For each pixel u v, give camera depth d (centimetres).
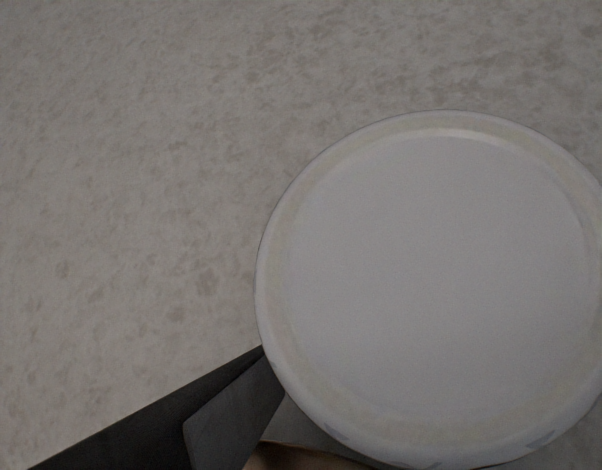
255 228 20.8
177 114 25.4
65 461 5.9
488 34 21.8
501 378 8.0
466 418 7.9
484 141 10.0
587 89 19.1
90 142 26.6
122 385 19.5
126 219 23.3
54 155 27.2
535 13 21.6
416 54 22.5
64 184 25.8
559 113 19.0
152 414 7.5
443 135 10.4
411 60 22.4
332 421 8.5
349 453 15.9
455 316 8.7
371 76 22.6
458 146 10.2
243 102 24.3
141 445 6.6
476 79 20.9
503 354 8.2
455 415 8.0
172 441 7.1
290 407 17.2
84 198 24.8
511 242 9.0
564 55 20.1
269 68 24.9
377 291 9.3
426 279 9.2
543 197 9.2
